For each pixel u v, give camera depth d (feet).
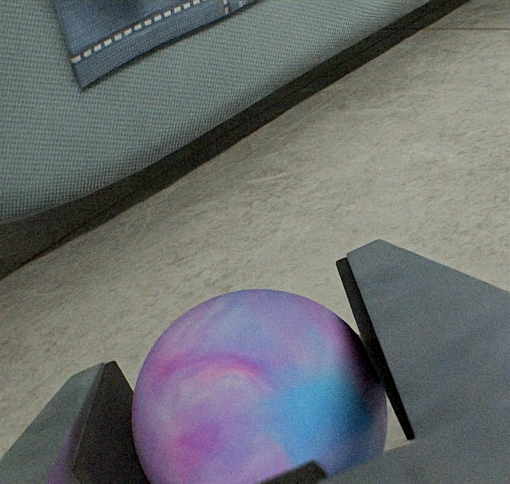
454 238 0.750
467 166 0.856
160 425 0.370
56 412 0.394
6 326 0.863
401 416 0.358
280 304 0.390
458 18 1.271
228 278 0.806
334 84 1.174
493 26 1.195
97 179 0.892
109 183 0.922
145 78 0.894
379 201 0.847
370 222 0.817
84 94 0.852
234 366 0.363
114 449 0.386
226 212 0.929
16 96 0.803
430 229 0.774
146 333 0.767
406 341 0.303
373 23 1.101
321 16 1.034
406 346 0.299
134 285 0.851
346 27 1.065
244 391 0.360
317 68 1.256
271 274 0.789
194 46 0.926
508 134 0.890
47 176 0.844
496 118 0.932
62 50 0.824
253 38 0.975
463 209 0.787
